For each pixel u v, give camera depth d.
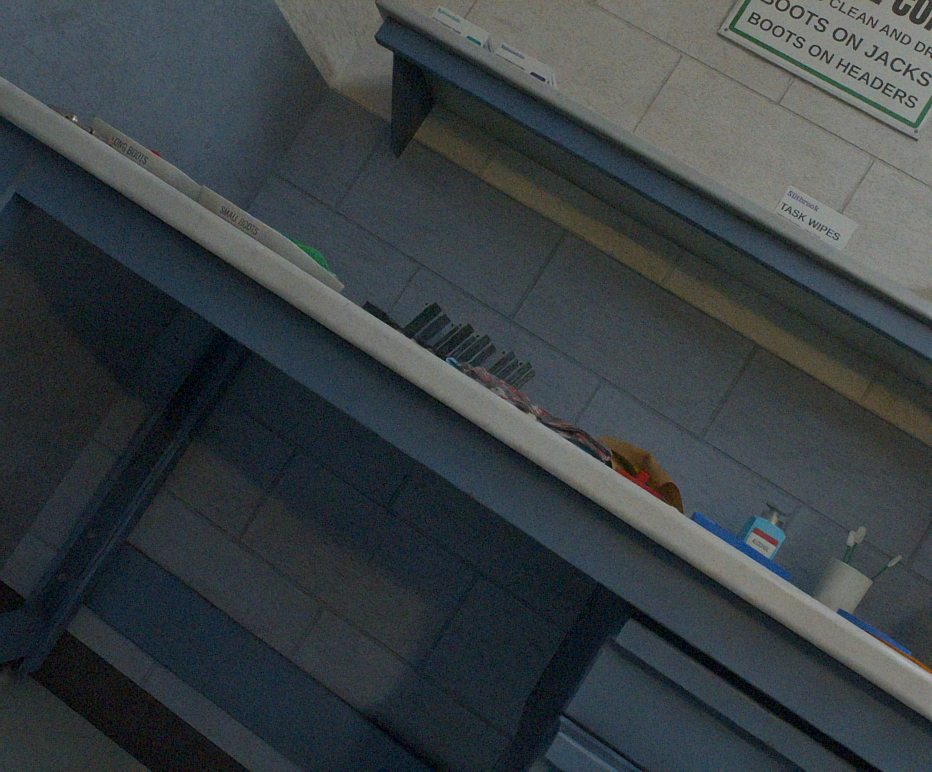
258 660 1.354
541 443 0.674
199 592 1.414
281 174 1.511
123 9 1.016
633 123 1.466
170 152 1.237
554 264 1.442
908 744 0.652
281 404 1.449
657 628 0.737
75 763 1.278
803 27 1.457
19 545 1.453
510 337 1.430
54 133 0.753
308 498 1.420
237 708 1.346
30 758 1.229
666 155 1.157
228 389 1.461
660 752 0.721
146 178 0.739
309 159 1.510
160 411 1.384
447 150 1.490
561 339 1.422
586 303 1.427
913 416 1.352
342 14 1.431
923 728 0.653
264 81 1.342
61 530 1.451
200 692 1.357
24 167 0.791
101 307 1.295
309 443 1.434
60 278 1.179
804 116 1.441
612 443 1.285
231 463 1.441
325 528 1.410
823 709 0.662
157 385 1.474
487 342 1.281
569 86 1.487
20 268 1.102
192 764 1.368
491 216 1.465
